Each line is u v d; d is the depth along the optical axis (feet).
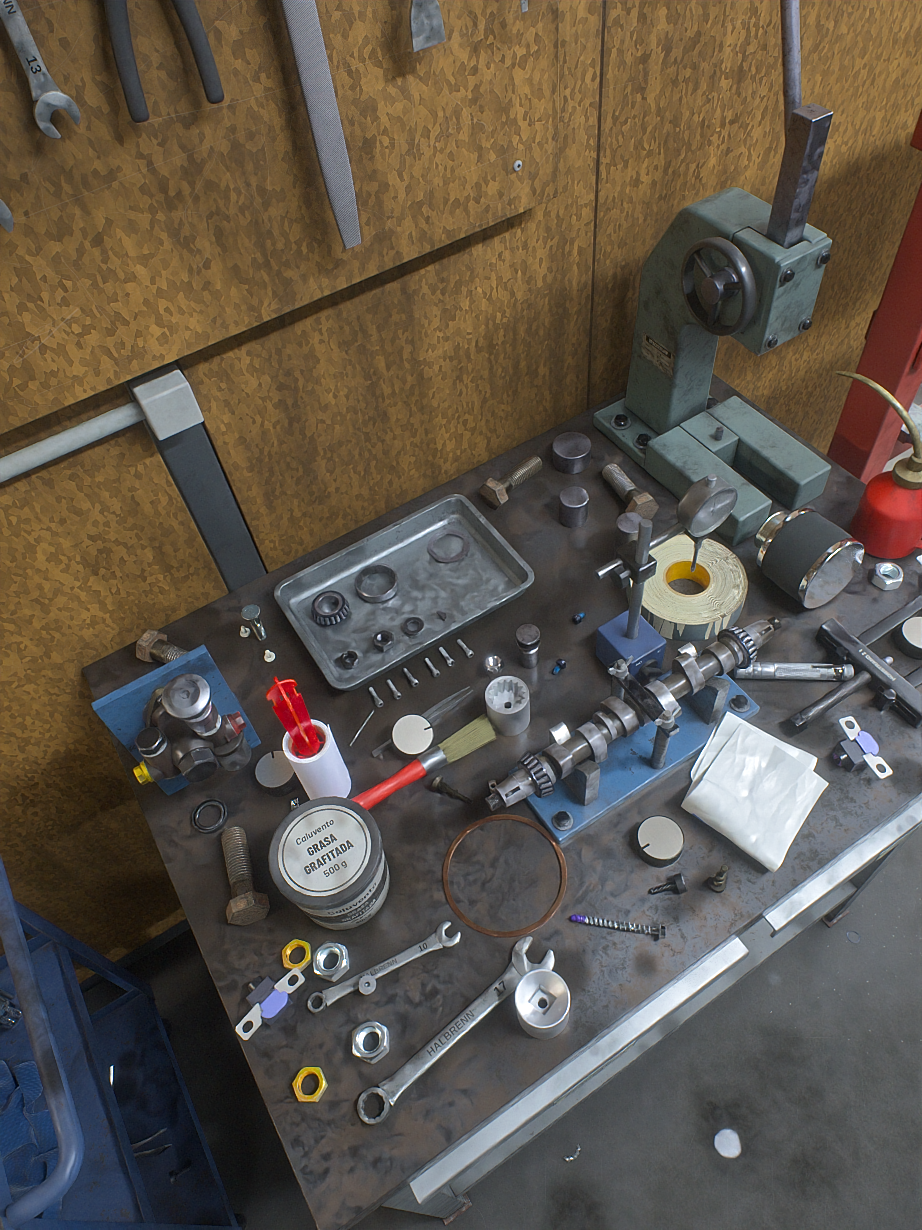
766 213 2.830
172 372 2.654
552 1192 4.634
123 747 3.101
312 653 3.156
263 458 3.129
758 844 2.592
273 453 3.139
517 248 3.118
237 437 3.005
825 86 3.413
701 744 2.868
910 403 3.479
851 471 3.741
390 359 3.142
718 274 2.853
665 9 2.793
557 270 3.294
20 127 1.954
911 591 3.208
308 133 2.313
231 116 2.180
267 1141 4.893
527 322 3.391
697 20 2.887
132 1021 4.946
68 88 1.954
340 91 2.285
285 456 3.179
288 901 2.712
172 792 2.963
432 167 2.580
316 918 2.538
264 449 3.104
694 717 2.930
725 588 3.157
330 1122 2.338
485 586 3.393
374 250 2.661
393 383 3.226
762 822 2.661
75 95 1.970
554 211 3.097
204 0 1.983
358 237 2.472
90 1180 3.532
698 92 3.091
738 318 2.832
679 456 3.504
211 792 2.963
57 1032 3.888
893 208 4.214
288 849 2.490
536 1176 4.683
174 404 2.641
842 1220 4.455
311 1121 2.344
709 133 3.248
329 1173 2.268
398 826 2.830
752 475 3.589
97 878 4.348
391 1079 2.368
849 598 3.213
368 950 2.601
